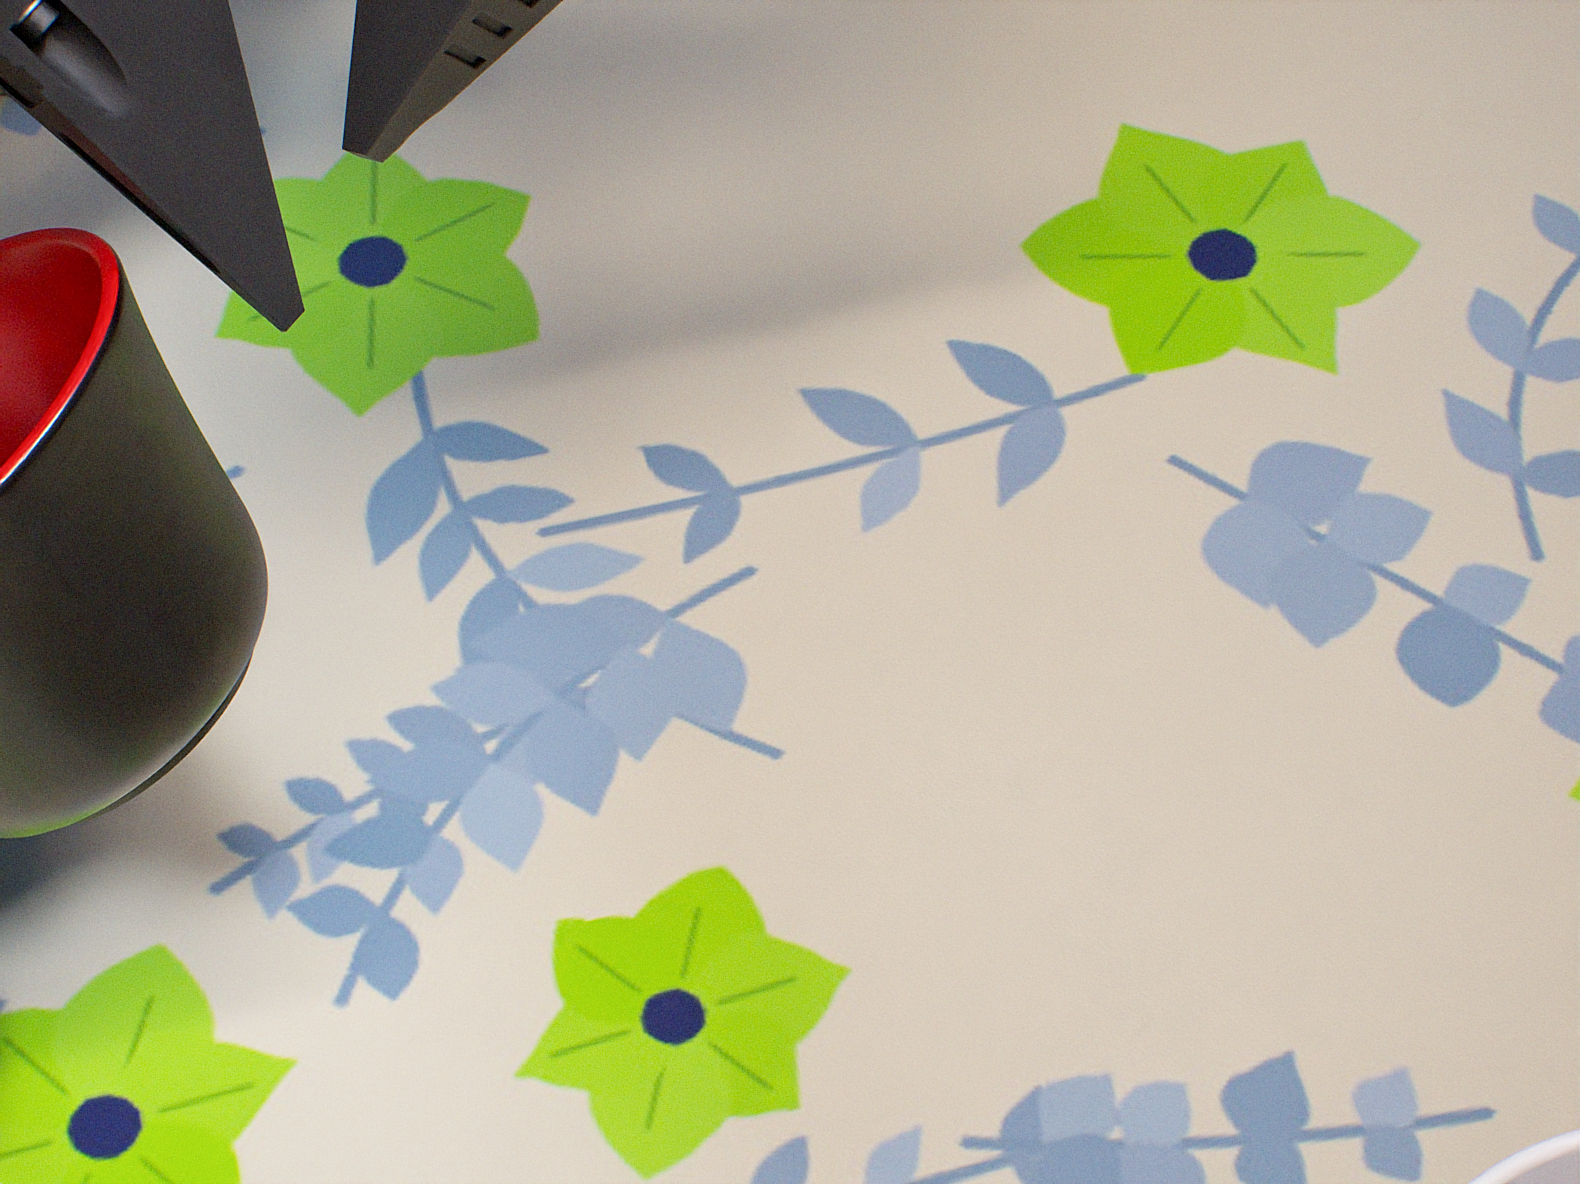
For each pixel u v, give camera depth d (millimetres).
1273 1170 644
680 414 741
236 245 553
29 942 674
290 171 779
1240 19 799
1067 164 776
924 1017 662
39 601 537
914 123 784
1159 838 683
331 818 688
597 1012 664
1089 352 748
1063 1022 661
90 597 542
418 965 670
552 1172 646
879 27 800
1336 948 669
